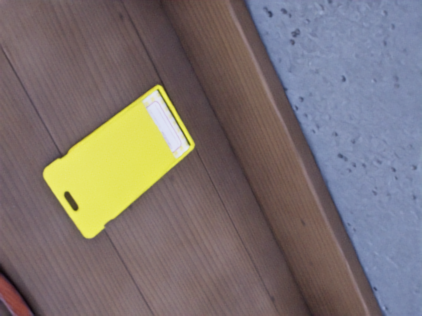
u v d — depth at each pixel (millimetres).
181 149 471
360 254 502
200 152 486
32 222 388
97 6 434
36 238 389
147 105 453
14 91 388
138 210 442
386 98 404
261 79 442
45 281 390
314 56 427
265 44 452
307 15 412
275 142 466
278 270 532
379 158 435
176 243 462
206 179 487
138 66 454
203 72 480
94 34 431
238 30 432
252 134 480
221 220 494
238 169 511
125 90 444
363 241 491
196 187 480
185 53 485
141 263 440
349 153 452
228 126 494
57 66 409
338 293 511
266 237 526
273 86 447
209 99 493
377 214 465
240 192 511
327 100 440
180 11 461
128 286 431
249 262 510
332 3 394
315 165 470
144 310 438
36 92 398
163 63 469
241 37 433
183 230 468
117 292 424
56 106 406
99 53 432
